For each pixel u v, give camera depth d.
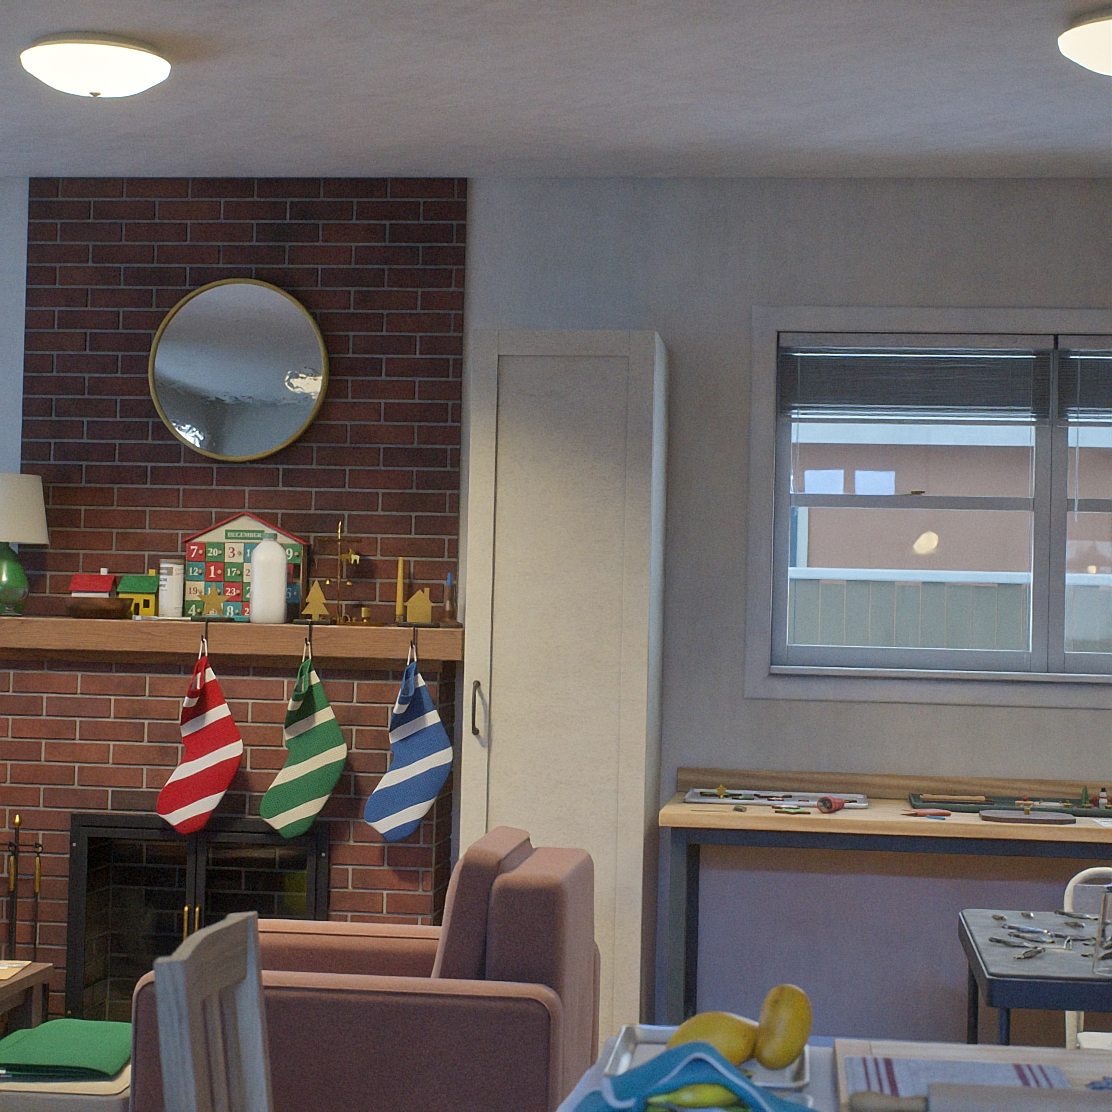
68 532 6.769
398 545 6.642
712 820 5.811
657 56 5.150
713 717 6.526
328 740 6.257
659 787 6.501
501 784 6.042
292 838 6.334
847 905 6.463
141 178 6.775
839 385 6.535
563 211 6.621
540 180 6.633
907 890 6.443
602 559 6.024
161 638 6.374
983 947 4.102
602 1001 5.992
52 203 6.804
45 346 6.793
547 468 6.049
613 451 6.028
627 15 4.802
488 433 6.064
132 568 6.740
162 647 6.373
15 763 6.481
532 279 6.627
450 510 6.625
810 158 6.255
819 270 6.523
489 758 6.048
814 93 5.476
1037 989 3.793
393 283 6.665
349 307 6.680
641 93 5.521
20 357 6.817
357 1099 4.250
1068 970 3.856
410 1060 4.240
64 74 5.100
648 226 6.589
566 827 6.016
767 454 6.521
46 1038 4.697
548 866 4.526
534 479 6.053
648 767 6.086
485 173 6.587
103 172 6.719
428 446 6.643
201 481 6.722
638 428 6.014
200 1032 2.646
